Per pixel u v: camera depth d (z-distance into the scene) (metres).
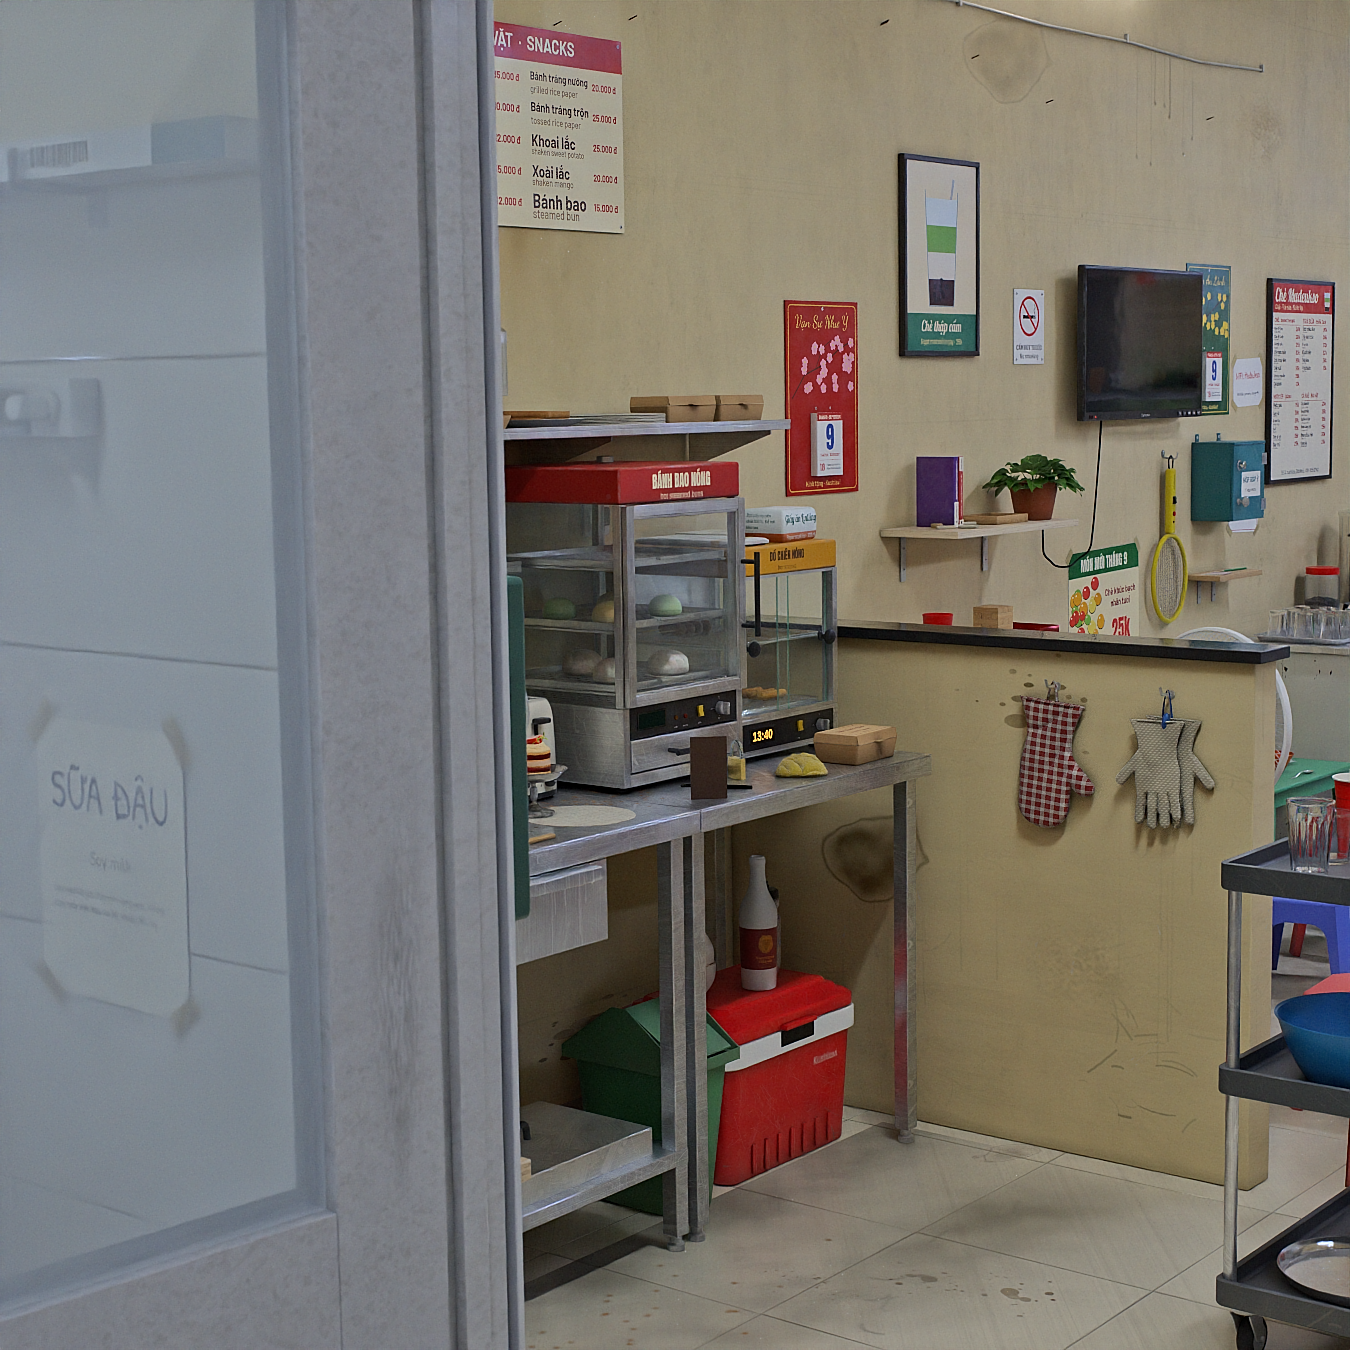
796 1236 4.539
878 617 5.914
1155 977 4.829
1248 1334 3.900
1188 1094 4.809
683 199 5.201
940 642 5.048
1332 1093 3.721
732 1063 4.769
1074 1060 4.970
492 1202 1.942
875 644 5.177
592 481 4.491
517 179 4.767
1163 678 4.748
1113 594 6.869
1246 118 7.359
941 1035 5.174
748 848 5.458
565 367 4.930
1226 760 4.680
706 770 4.476
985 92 6.152
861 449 5.807
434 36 1.789
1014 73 6.259
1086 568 6.733
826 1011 5.015
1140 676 4.780
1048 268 6.463
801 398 5.588
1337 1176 4.833
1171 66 6.949
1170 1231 4.536
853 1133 5.160
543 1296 4.259
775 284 5.487
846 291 5.714
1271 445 7.617
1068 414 6.600
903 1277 4.320
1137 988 4.858
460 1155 1.894
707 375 5.308
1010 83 6.247
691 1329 4.096
